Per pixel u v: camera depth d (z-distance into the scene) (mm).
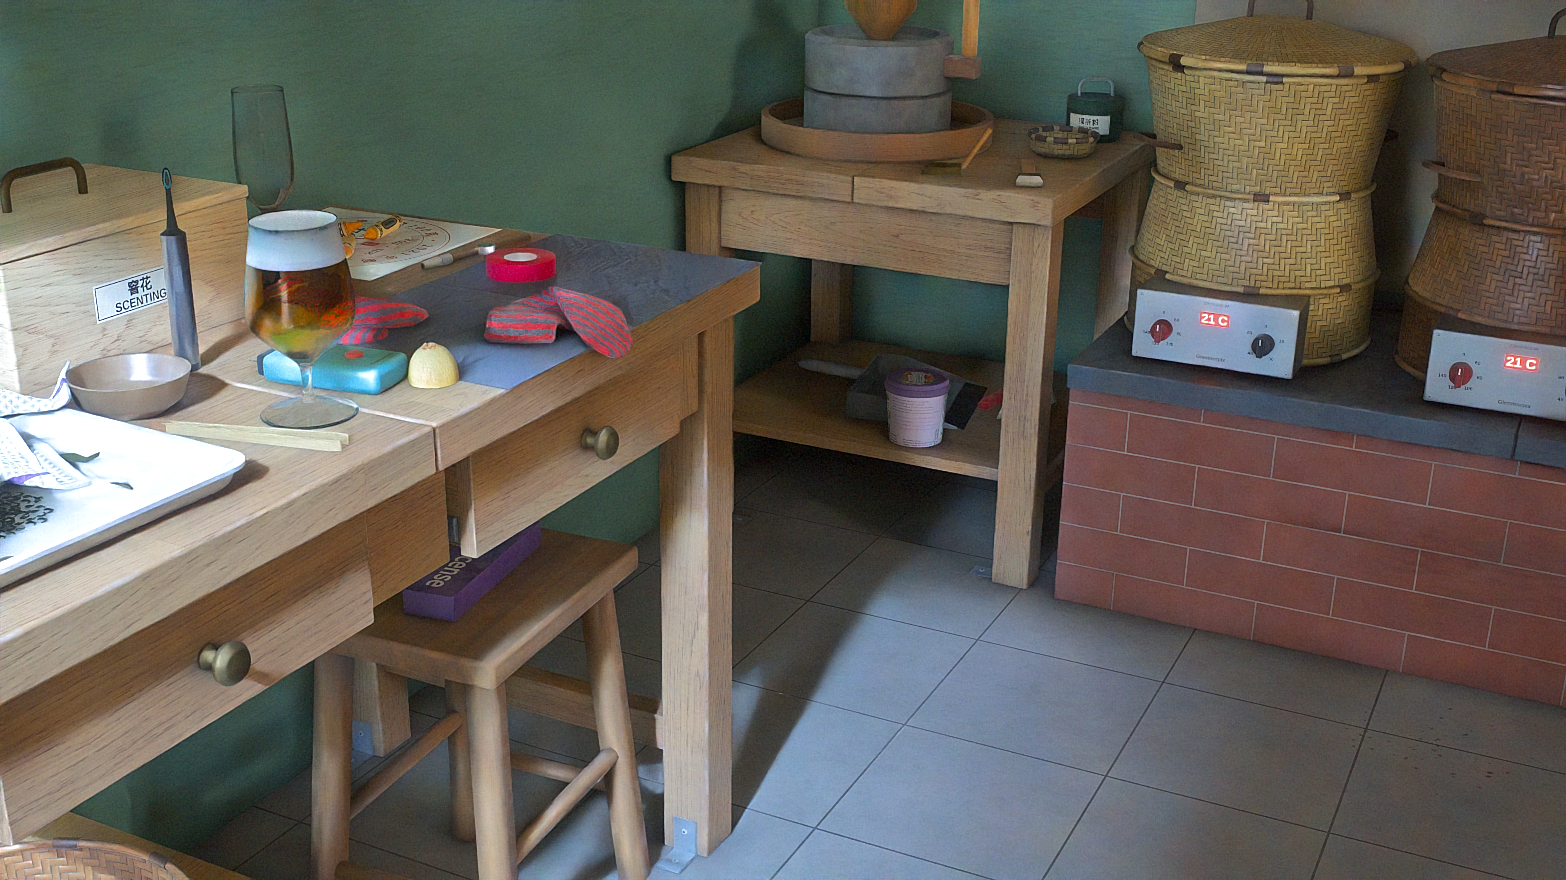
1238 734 2475
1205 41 2622
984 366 3405
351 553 1411
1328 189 2626
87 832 1859
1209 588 2752
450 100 2395
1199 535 2732
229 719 2201
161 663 1237
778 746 2430
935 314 3486
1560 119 2377
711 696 2100
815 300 3514
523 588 1868
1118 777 2363
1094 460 2773
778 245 2934
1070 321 3359
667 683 2112
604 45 2723
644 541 3085
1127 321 2870
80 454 1369
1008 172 2824
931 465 2945
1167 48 2631
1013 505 2876
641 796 2305
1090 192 2818
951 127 3108
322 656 1823
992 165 2875
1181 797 2318
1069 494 2812
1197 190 2668
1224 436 2662
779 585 2921
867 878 2137
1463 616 2580
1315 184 2616
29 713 1135
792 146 2929
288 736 2312
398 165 2318
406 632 1767
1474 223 2527
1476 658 2591
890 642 2731
